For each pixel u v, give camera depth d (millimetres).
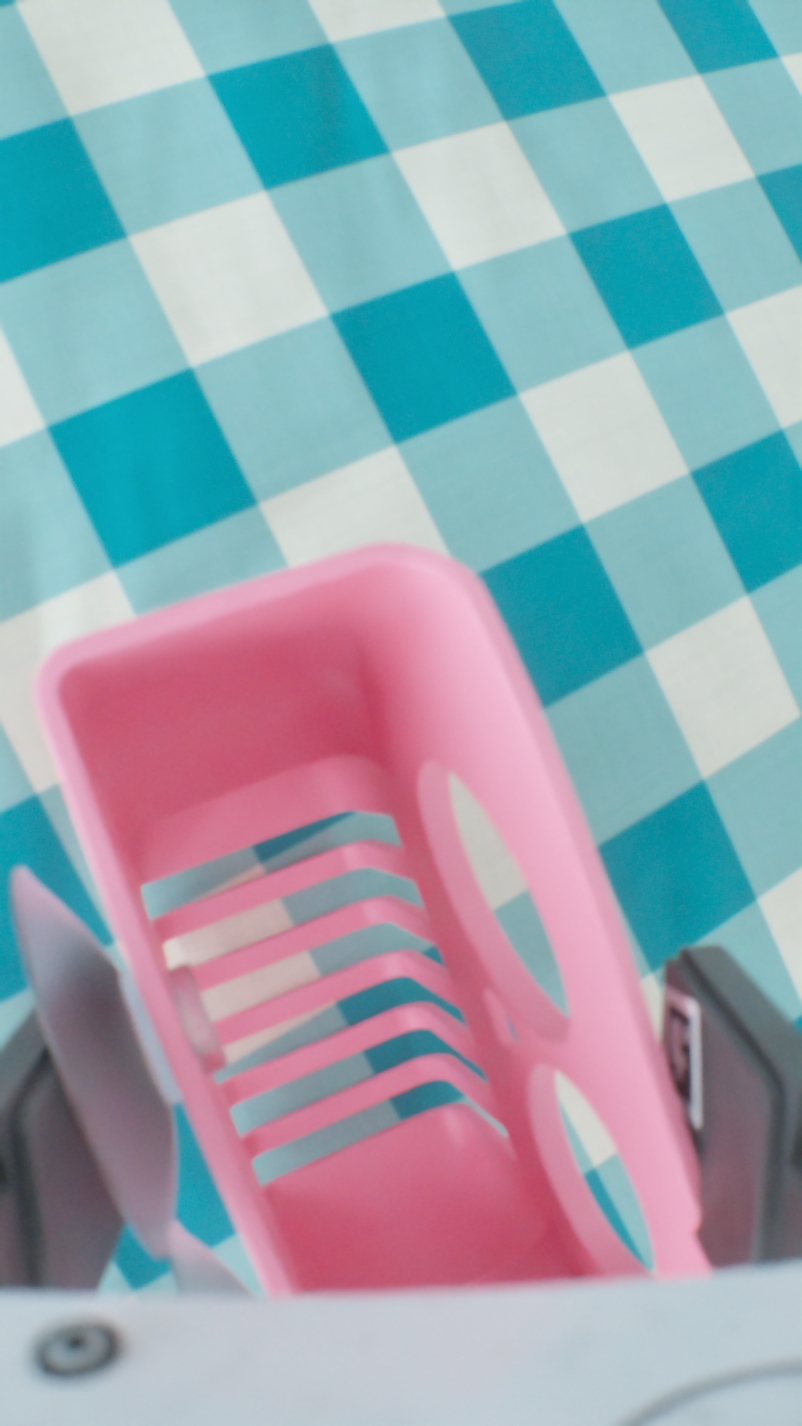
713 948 122
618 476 241
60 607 201
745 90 265
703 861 240
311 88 226
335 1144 209
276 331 219
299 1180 203
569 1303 54
